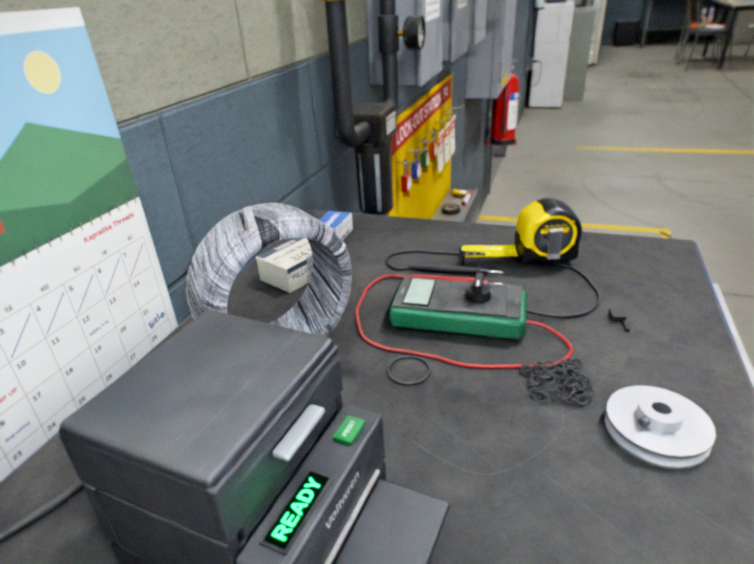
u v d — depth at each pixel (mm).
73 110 509
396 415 481
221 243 471
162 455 279
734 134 4472
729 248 2786
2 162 452
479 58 2302
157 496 292
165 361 348
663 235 2954
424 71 1228
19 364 485
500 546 369
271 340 362
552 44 5363
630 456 429
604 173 3861
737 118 4880
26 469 453
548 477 415
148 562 344
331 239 521
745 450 430
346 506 343
